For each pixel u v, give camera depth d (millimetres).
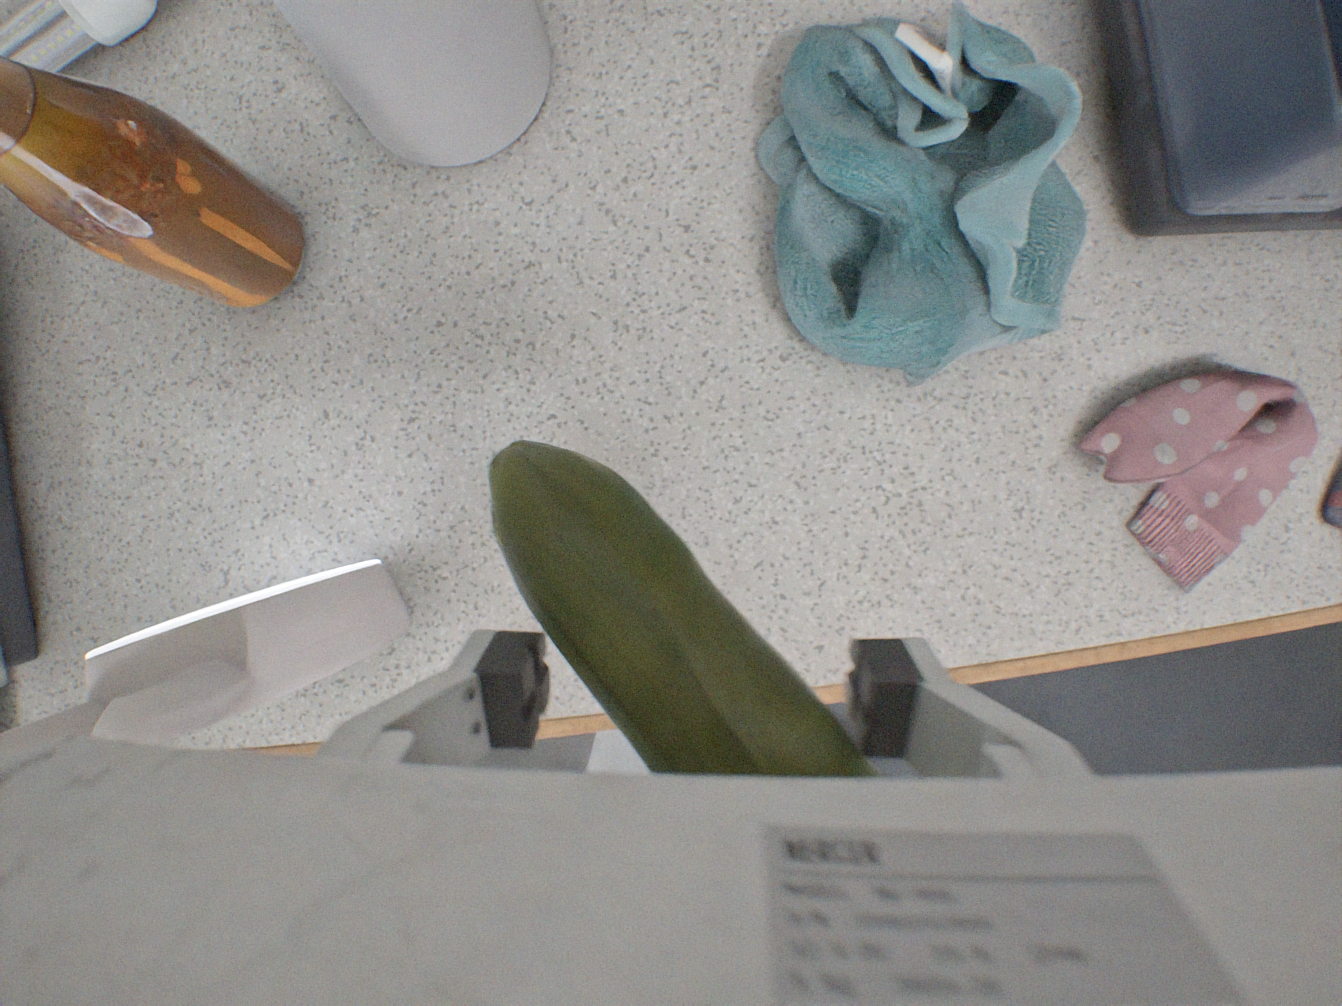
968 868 59
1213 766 1269
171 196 232
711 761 100
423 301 336
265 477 341
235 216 267
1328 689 1263
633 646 104
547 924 54
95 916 52
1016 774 80
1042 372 342
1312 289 340
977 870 58
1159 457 310
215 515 342
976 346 326
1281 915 51
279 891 56
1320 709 1266
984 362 341
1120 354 342
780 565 346
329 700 348
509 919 55
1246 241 339
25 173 189
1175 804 65
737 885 58
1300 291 340
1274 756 1270
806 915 55
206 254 264
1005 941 51
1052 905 54
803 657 350
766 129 327
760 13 329
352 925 53
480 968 50
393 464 341
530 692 111
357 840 62
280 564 344
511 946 52
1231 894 54
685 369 340
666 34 329
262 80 328
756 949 52
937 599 348
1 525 321
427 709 97
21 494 340
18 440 338
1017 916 53
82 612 344
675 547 114
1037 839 61
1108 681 1255
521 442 126
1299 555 350
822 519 345
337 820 65
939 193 285
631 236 336
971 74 296
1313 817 61
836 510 345
